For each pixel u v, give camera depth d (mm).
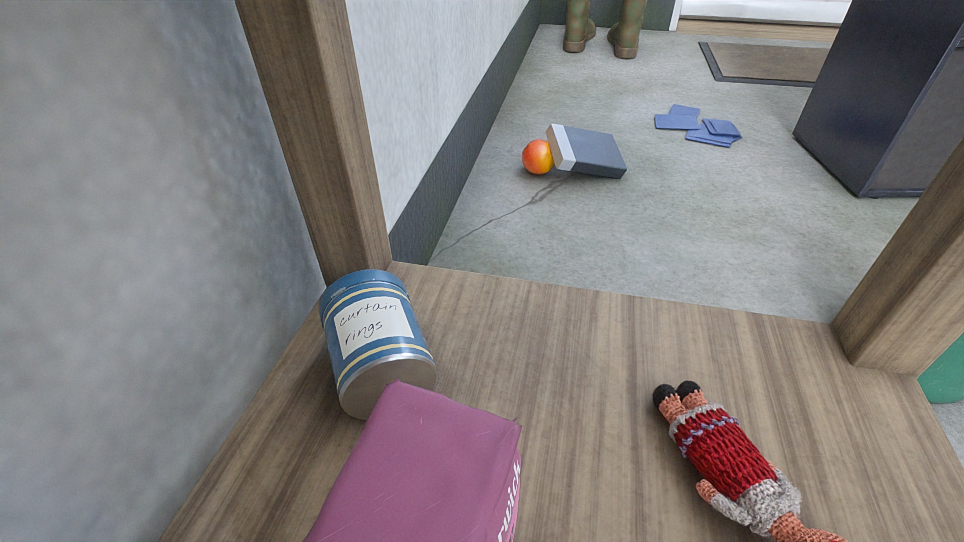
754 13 1916
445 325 410
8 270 219
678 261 868
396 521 154
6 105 209
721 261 868
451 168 934
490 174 1095
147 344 299
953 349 586
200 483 310
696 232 932
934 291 318
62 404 252
